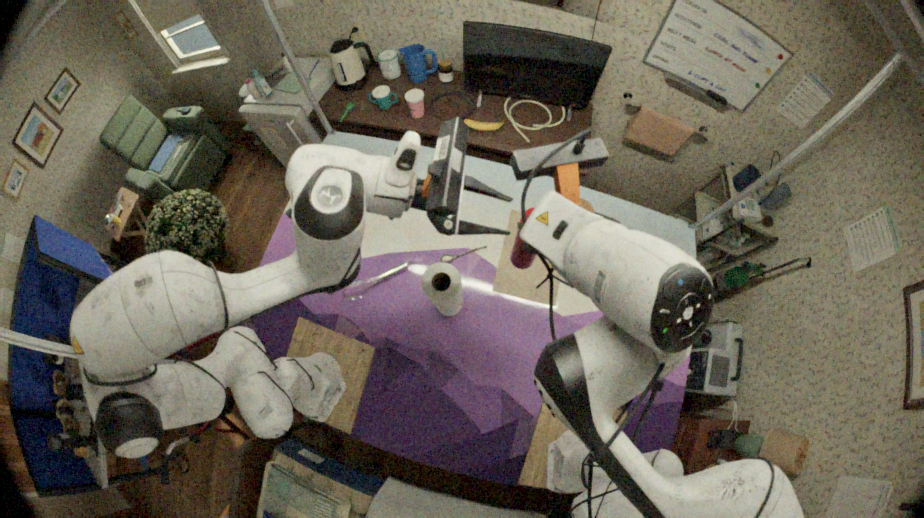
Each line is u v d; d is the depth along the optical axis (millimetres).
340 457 1029
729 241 1335
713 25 627
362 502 793
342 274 382
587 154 328
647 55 880
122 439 119
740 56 667
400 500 835
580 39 834
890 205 332
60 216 817
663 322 178
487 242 954
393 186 382
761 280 1137
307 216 292
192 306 205
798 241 900
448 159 324
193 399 293
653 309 180
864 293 456
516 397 797
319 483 804
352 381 788
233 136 2147
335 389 767
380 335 849
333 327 851
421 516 782
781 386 795
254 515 737
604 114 1270
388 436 748
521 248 560
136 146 1321
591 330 274
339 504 734
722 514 123
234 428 979
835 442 374
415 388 800
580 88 1043
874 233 426
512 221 980
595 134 1416
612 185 1759
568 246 299
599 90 1150
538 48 904
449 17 1003
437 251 941
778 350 891
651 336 183
